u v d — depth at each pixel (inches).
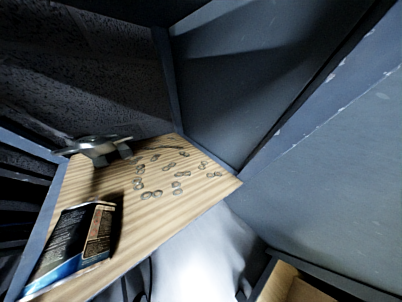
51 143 12.26
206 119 13.97
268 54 5.92
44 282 3.84
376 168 5.11
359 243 7.50
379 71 2.80
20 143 9.47
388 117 4.19
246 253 19.53
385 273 7.24
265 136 8.96
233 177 11.53
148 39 10.54
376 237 6.56
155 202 8.81
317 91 3.82
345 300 11.81
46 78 8.97
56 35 7.86
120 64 10.74
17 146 9.51
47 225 7.44
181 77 13.30
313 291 12.18
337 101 3.59
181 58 11.48
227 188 10.31
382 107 4.17
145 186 10.04
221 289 16.02
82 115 11.99
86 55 9.29
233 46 7.04
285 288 14.04
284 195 10.53
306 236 11.20
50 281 3.86
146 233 7.04
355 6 3.59
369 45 2.73
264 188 12.32
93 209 6.17
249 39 6.21
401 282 6.80
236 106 9.34
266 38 5.64
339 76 3.31
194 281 16.53
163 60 10.77
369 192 5.73
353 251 8.15
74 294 4.97
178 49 11.11
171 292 15.58
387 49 2.59
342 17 3.85
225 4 6.20
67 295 4.94
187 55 10.59
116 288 12.47
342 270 9.92
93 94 11.24
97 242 5.51
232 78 8.26
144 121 16.71
